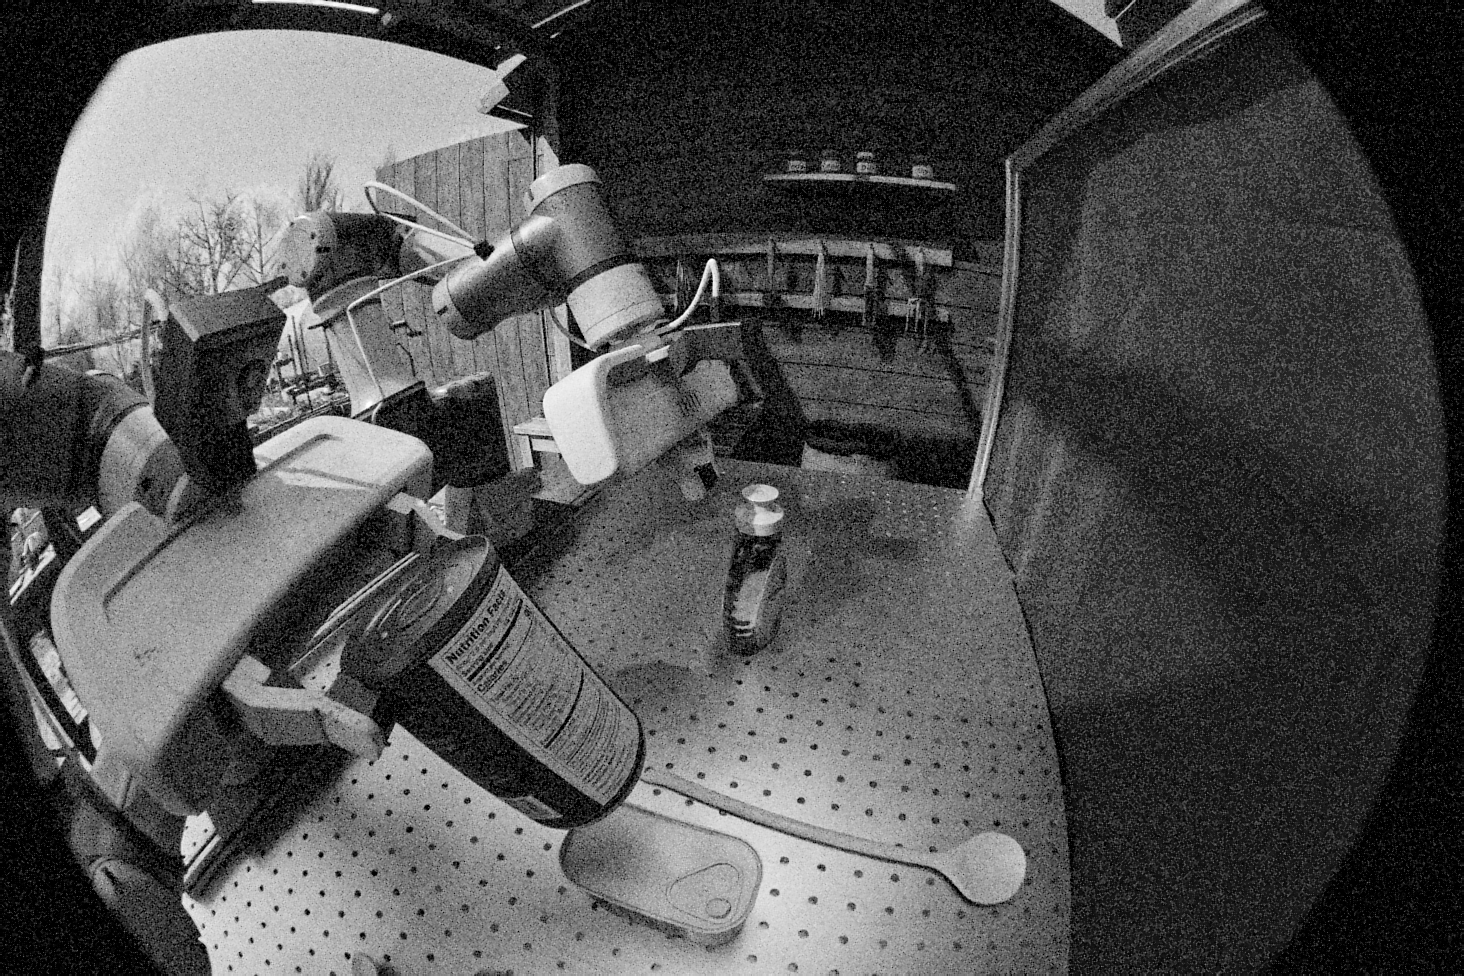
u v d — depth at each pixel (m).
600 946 0.176
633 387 0.290
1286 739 0.054
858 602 0.477
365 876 0.179
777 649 0.422
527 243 0.281
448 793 0.263
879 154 1.230
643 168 1.493
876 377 1.600
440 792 0.262
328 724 0.081
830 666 0.397
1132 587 0.237
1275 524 0.099
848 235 1.382
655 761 0.311
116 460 0.064
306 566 0.106
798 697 0.367
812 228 1.431
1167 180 0.155
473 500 0.511
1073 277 0.360
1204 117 0.086
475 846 0.228
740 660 0.409
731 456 1.347
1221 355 0.145
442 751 0.109
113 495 0.063
